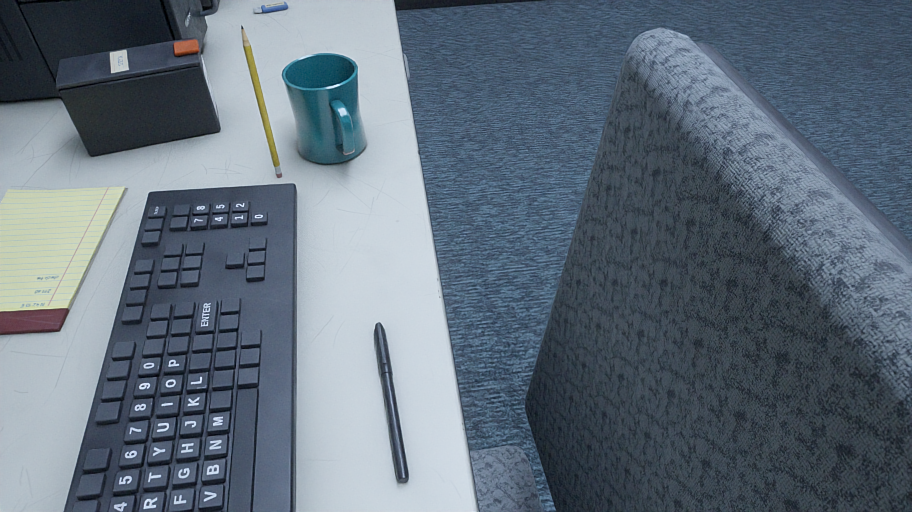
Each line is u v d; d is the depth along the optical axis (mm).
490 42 2548
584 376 497
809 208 272
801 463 270
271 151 691
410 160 737
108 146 747
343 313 575
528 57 2456
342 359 539
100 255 633
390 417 488
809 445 265
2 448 484
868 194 1847
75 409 507
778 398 281
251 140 771
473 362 1446
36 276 607
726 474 323
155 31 795
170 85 724
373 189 700
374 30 976
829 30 2587
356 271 612
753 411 299
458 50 2504
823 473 258
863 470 238
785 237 274
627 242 412
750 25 2626
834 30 2586
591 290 473
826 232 261
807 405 264
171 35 804
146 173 727
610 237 436
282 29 983
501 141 2060
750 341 298
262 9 1021
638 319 404
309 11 1028
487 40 2561
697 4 2776
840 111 2160
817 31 2582
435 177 1931
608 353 451
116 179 720
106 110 719
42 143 773
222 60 915
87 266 618
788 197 279
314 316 573
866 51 2458
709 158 322
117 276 612
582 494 517
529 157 1996
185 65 715
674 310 362
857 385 238
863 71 2349
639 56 387
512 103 2222
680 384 360
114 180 719
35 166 740
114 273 615
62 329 566
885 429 227
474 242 1726
